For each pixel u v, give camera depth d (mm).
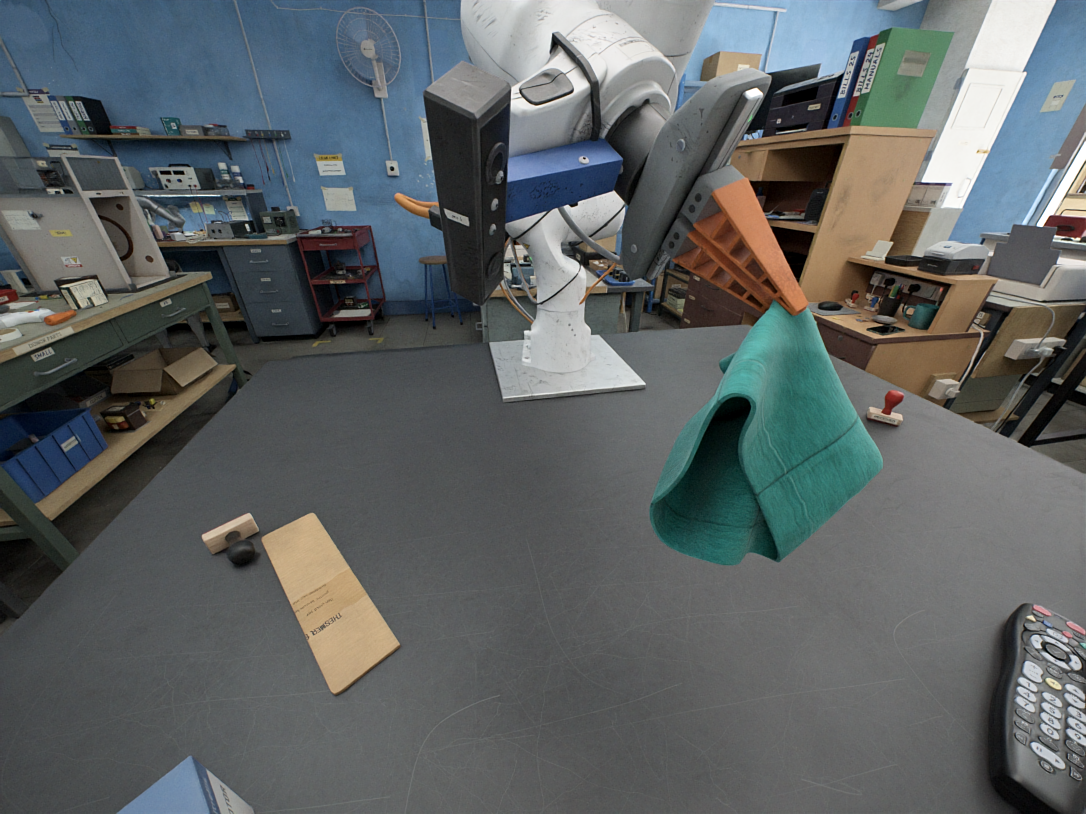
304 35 2860
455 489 583
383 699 347
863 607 425
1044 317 1594
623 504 559
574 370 911
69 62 2719
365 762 309
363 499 563
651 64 222
